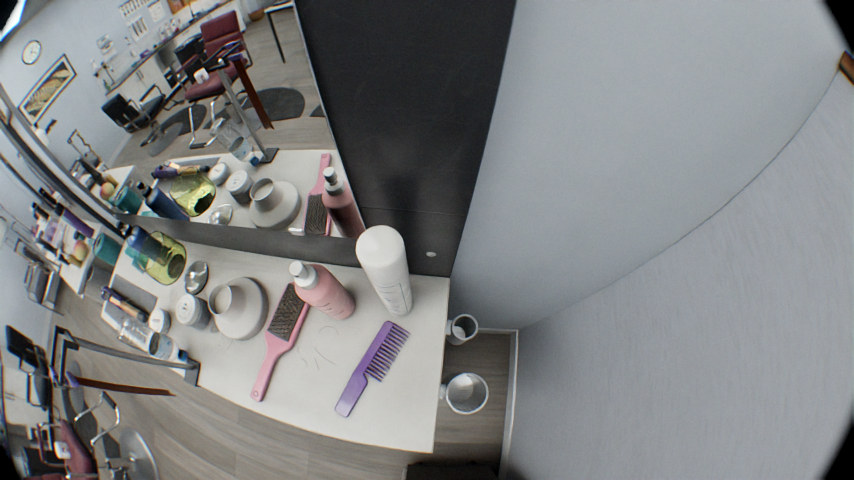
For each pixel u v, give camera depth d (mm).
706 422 174
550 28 133
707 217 263
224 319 405
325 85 170
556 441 599
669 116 160
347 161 248
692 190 229
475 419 1072
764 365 111
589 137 212
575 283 561
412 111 189
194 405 1002
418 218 330
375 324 467
